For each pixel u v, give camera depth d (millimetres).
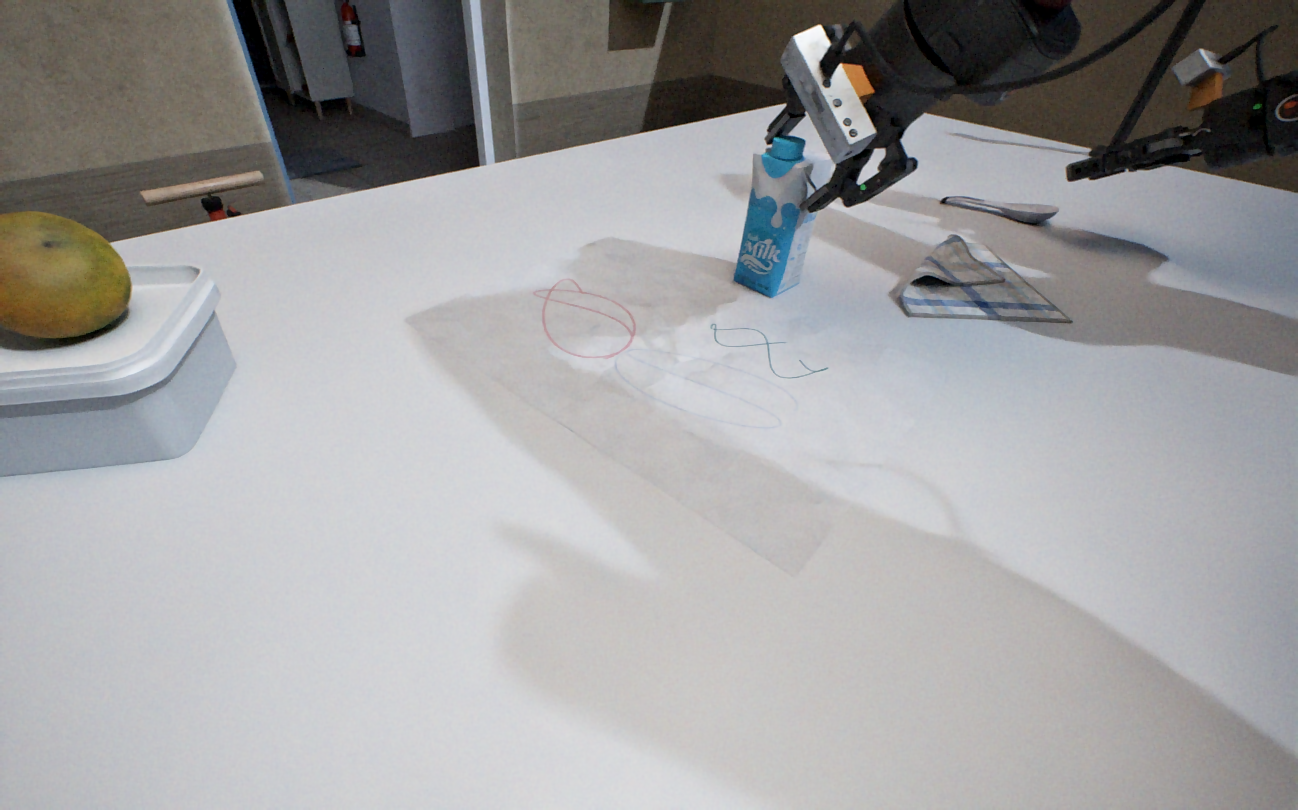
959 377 513
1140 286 674
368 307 560
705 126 1160
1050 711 289
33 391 333
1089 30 2020
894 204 854
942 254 693
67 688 276
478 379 479
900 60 401
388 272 618
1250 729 286
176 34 1576
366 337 520
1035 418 472
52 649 290
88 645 293
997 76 368
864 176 952
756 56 2899
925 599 335
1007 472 421
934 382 504
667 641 308
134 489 372
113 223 1674
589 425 440
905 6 394
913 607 331
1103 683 301
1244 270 723
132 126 1604
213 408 433
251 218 711
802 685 293
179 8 1556
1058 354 550
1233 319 621
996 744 275
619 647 304
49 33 1417
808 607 328
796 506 386
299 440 414
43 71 1440
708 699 286
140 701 273
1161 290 668
